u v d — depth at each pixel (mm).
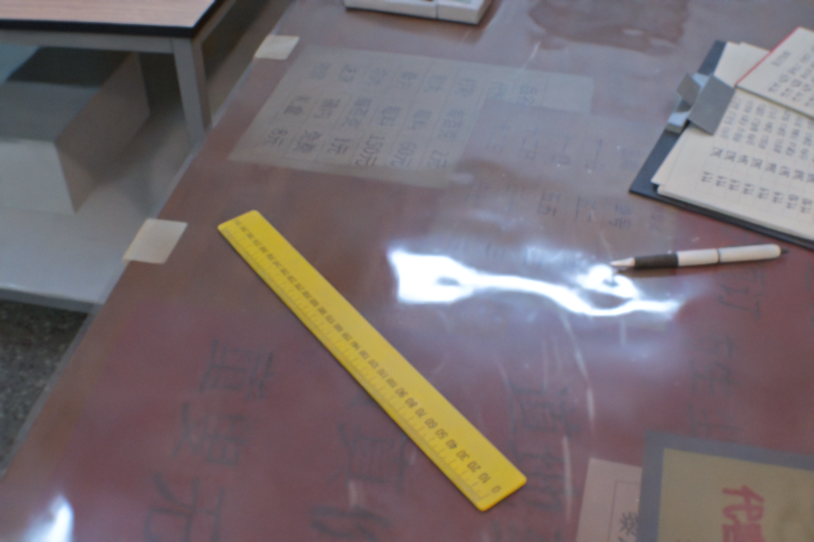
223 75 2348
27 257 1806
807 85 830
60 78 1980
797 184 715
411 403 555
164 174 2017
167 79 2340
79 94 1922
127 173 2022
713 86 814
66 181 1855
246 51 2445
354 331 601
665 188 707
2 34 1343
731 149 752
